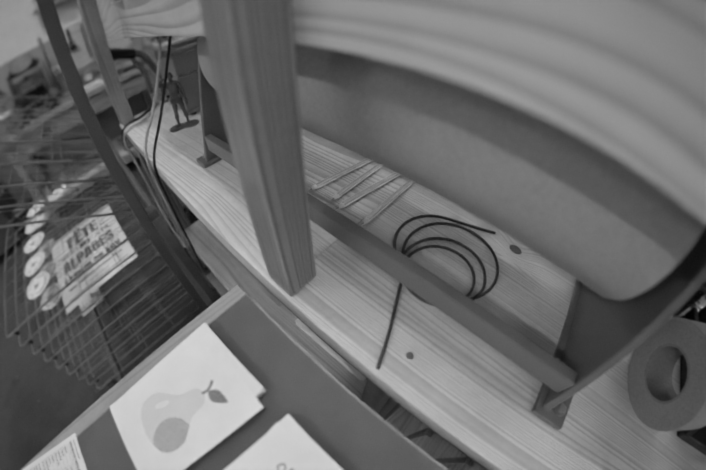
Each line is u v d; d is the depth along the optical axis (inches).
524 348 9.32
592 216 5.80
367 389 15.40
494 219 9.02
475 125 6.92
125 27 14.15
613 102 2.85
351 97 9.14
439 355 11.63
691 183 2.42
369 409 10.23
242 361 11.31
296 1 5.44
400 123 8.49
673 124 2.29
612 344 7.31
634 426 8.45
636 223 4.98
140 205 24.30
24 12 37.58
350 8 4.81
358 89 8.77
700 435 6.59
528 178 6.62
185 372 10.32
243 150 7.94
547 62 3.23
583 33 2.60
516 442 9.04
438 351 11.74
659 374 8.61
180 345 11.08
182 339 11.75
